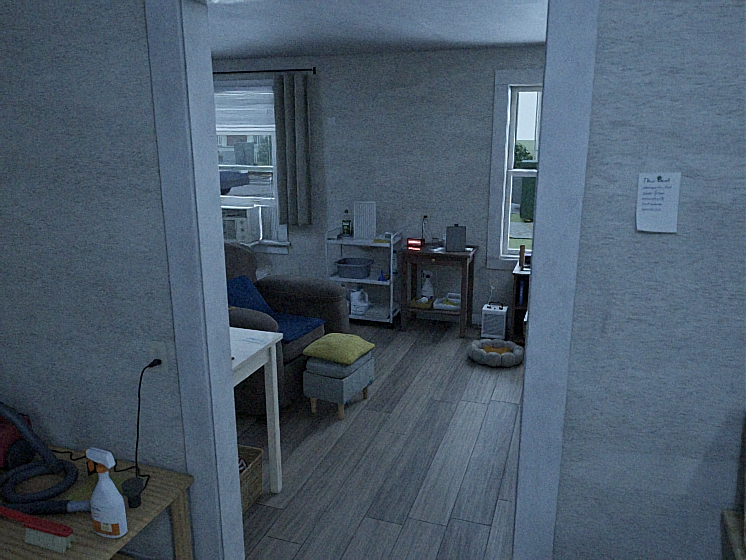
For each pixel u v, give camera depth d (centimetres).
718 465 148.8
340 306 391.8
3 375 228.9
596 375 153.6
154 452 212.2
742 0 124.7
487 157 478.7
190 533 215.9
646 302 145.3
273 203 557.0
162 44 170.1
